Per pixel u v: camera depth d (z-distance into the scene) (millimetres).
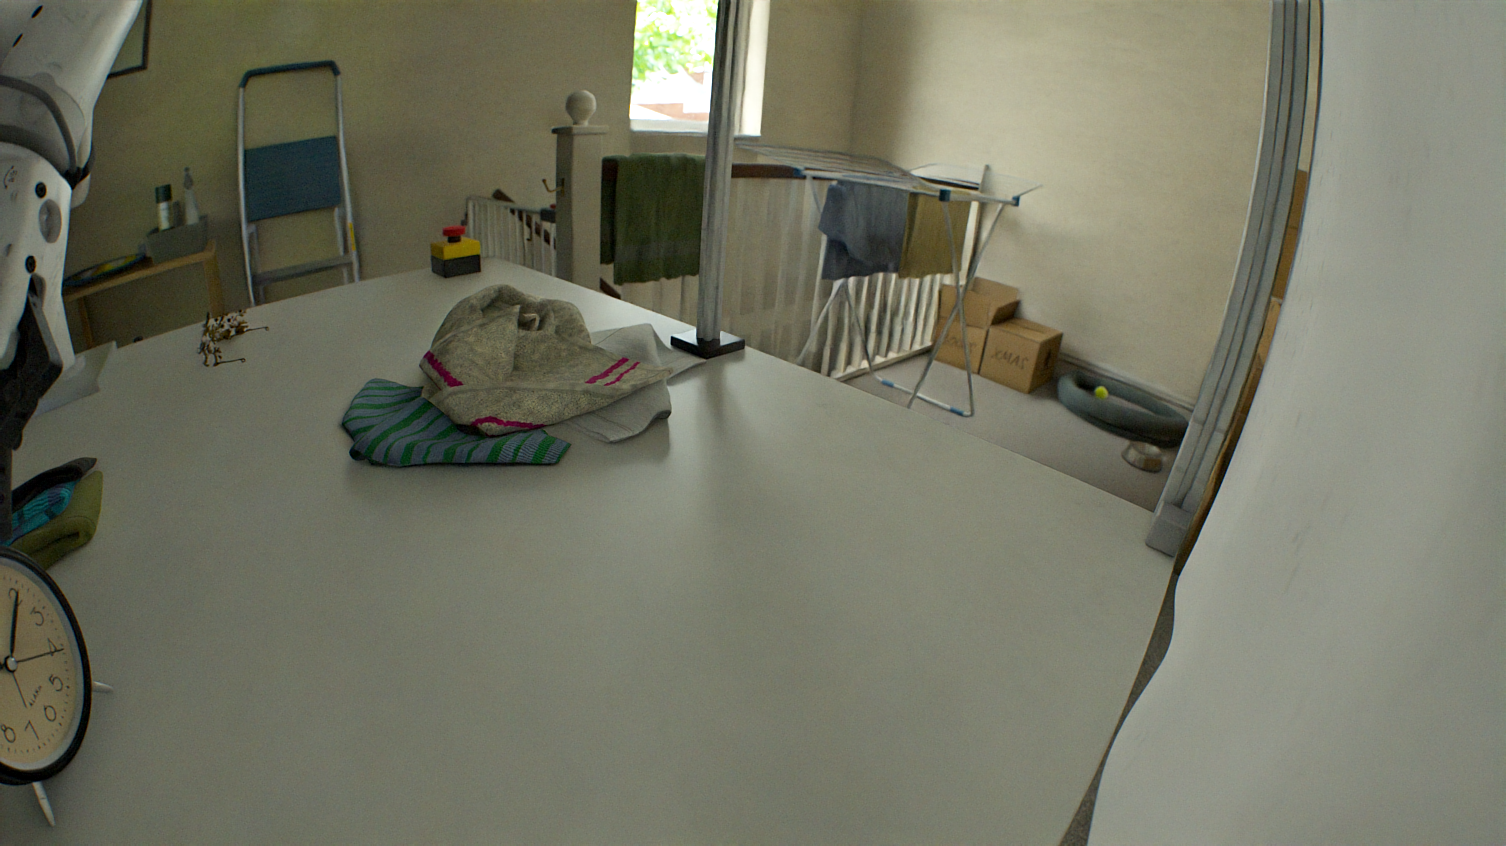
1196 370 2464
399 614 291
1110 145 2444
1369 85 105
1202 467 377
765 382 613
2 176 107
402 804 195
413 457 414
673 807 216
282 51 1352
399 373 574
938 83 2967
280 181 1507
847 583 352
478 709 247
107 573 255
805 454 487
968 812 216
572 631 300
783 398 581
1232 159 2035
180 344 627
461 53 1808
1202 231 2256
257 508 350
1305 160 1772
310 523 346
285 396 509
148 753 168
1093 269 2717
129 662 207
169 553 289
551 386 496
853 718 264
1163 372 2593
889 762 241
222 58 1209
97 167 1027
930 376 2861
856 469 472
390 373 573
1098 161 2517
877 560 372
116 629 221
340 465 413
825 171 2107
